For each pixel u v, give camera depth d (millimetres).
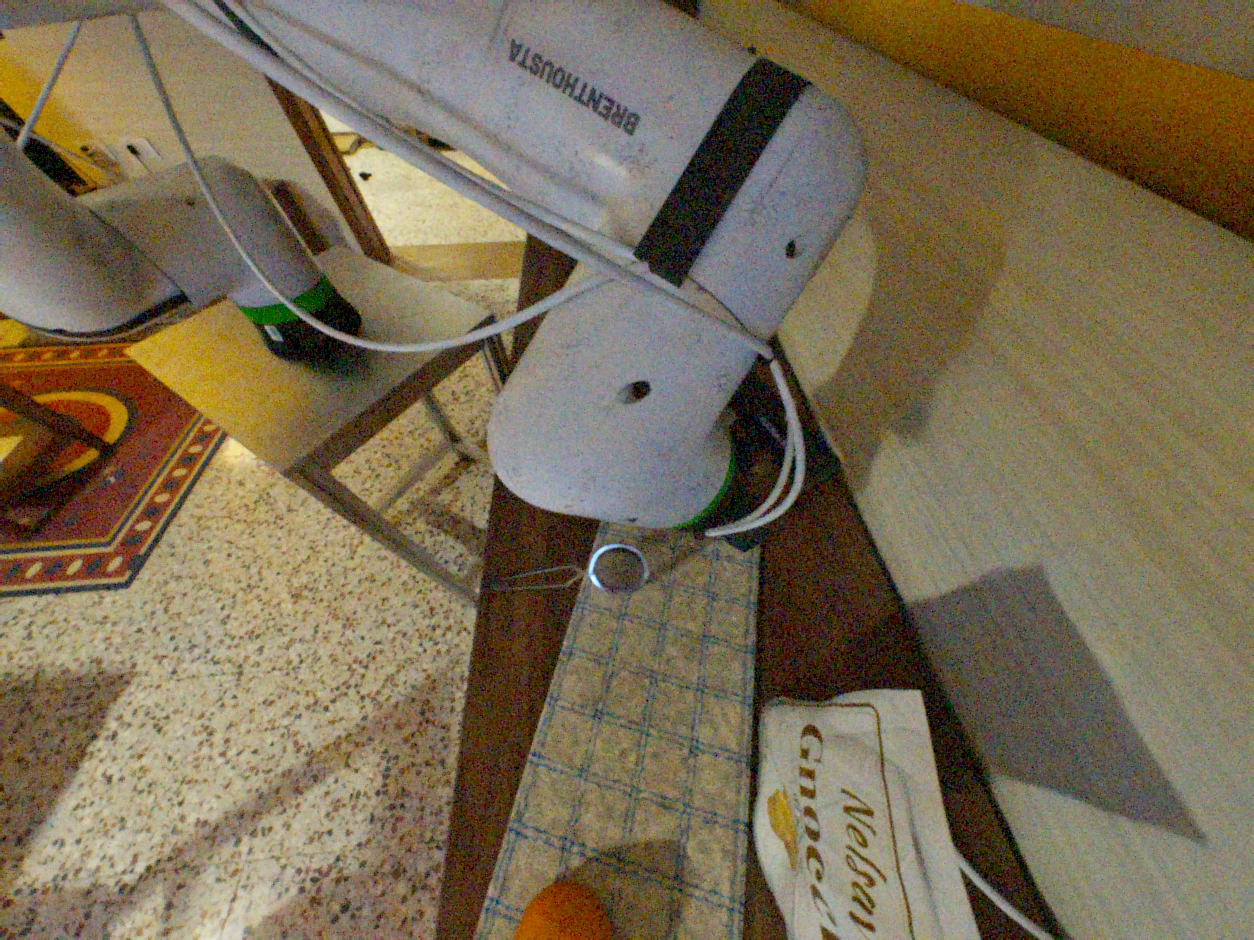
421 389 661
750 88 146
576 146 165
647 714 347
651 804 312
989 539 312
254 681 1097
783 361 616
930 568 372
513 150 181
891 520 420
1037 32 237
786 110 145
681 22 153
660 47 148
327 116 3347
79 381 1771
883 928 174
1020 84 245
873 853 187
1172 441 208
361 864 889
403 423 1634
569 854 296
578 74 154
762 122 145
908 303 378
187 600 1223
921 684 363
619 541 440
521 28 157
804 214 155
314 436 556
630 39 149
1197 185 177
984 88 267
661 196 154
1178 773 214
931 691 360
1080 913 265
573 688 358
